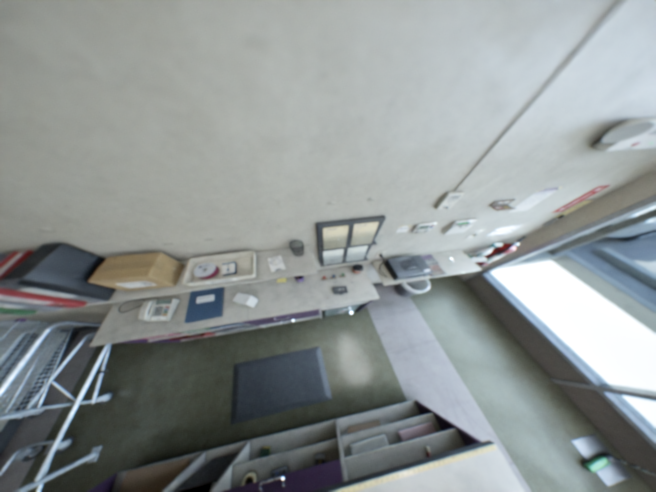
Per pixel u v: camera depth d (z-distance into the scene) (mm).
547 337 1630
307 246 1080
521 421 1480
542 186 950
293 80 403
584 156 794
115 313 1244
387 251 1395
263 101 428
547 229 1466
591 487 1255
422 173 722
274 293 1353
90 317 1609
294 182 656
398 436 1166
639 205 1055
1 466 1308
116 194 579
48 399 1561
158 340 1559
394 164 659
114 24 301
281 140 515
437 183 791
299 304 1295
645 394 1183
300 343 1872
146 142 463
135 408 1524
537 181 903
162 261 835
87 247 781
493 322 2027
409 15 347
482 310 2122
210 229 811
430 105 498
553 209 1222
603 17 396
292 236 977
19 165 461
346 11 330
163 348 1834
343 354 1805
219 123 453
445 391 1610
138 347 1840
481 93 493
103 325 1189
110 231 719
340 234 971
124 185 557
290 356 1782
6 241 676
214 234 848
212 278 919
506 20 375
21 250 730
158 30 314
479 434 1428
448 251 1613
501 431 1440
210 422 1468
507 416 1500
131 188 570
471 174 776
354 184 714
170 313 1218
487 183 850
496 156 707
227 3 302
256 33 335
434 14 351
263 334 1930
